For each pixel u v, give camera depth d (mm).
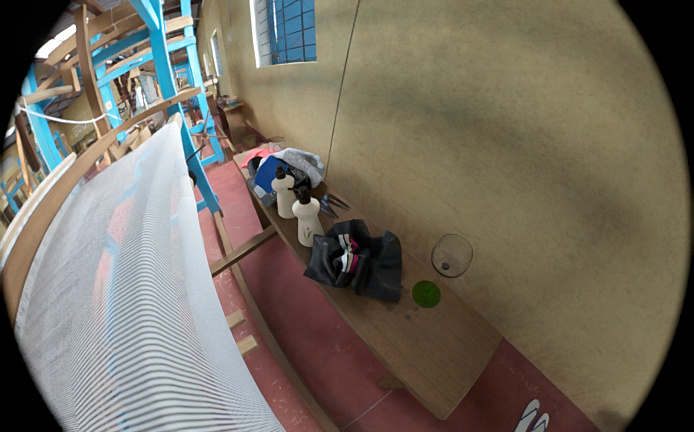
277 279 1085
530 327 555
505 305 651
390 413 605
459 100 506
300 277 1098
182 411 75
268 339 777
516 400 515
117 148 576
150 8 263
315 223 512
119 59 831
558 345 433
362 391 684
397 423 569
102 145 405
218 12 1900
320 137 1279
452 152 621
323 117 1144
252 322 900
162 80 661
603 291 263
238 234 1320
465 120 525
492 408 529
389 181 958
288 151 588
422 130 678
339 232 519
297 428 557
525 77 307
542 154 368
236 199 1599
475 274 746
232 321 660
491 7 252
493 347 334
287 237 582
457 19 348
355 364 774
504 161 479
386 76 669
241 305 961
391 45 570
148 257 163
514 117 392
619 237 206
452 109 541
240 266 1137
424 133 677
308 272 496
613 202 212
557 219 387
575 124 250
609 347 208
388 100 727
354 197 1281
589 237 301
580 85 190
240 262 1158
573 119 250
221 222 1292
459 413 555
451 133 589
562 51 182
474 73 419
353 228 554
